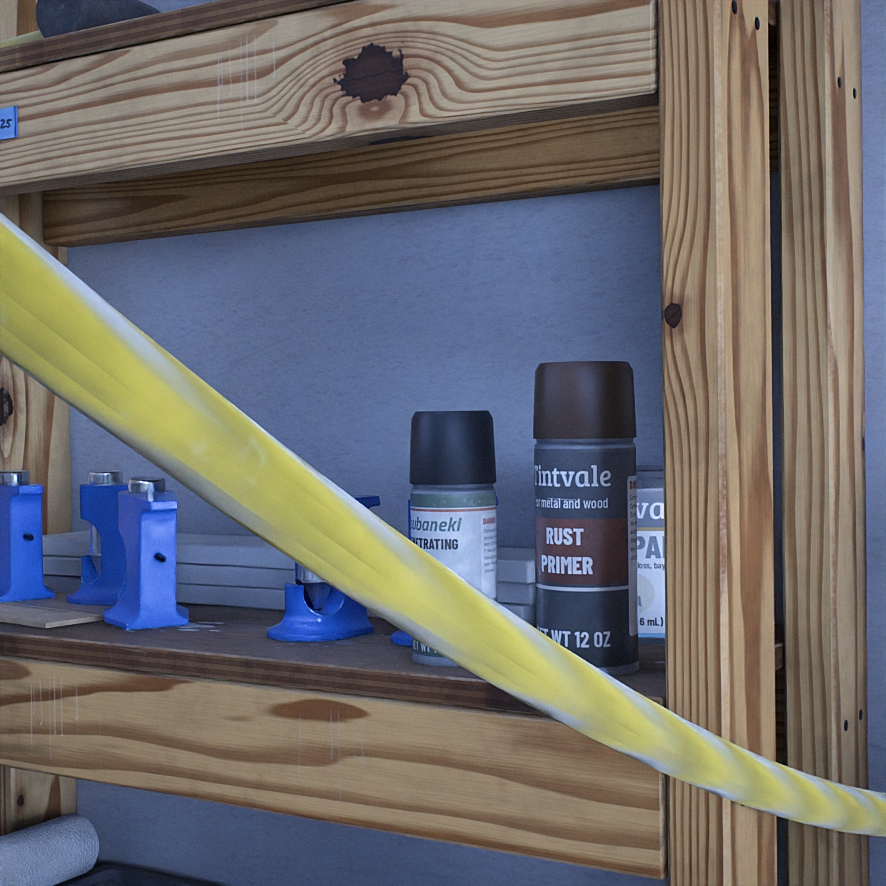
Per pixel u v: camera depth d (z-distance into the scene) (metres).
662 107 0.798
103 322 0.082
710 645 0.789
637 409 1.144
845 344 0.998
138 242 1.430
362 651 0.981
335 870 1.315
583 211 1.167
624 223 1.147
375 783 0.913
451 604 0.112
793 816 0.177
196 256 1.390
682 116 0.791
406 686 0.897
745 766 0.160
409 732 0.898
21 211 1.425
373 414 1.282
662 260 0.801
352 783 0.922
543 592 0.889
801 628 0.984
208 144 0.976
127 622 1.097
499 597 1.088
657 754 0.144
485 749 0.869
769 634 0.850
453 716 0.880
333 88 0.919
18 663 1.088
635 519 0.892
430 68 0.880
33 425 1.437
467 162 1.177
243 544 1.239
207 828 1.397
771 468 0.854
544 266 1.187
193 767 0.995
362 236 1.284
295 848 1.339
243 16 0.957
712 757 0.152
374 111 0.903
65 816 1.403
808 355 0.978
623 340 1.150
